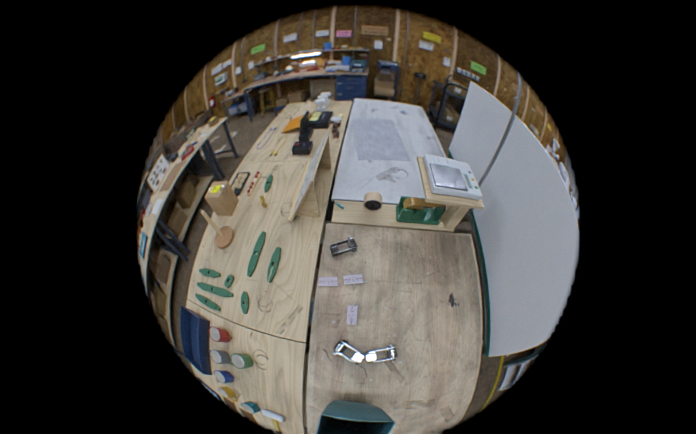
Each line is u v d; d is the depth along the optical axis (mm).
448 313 695
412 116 1602
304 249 879
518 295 517
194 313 575
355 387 527
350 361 591
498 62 1545
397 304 721
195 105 2762
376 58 2589
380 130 1388
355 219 930
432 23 1330
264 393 477
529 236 510
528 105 2193
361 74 2358
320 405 463
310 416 416
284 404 461
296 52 2329
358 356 600
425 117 1625
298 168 1174
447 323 671
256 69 2554
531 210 501
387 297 737
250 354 585
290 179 1119
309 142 1248
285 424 364
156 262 981
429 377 540
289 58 2495
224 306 688
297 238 908
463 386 482
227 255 831
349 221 923
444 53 2132
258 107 3519
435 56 2280
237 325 650
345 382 538
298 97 2842
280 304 733
